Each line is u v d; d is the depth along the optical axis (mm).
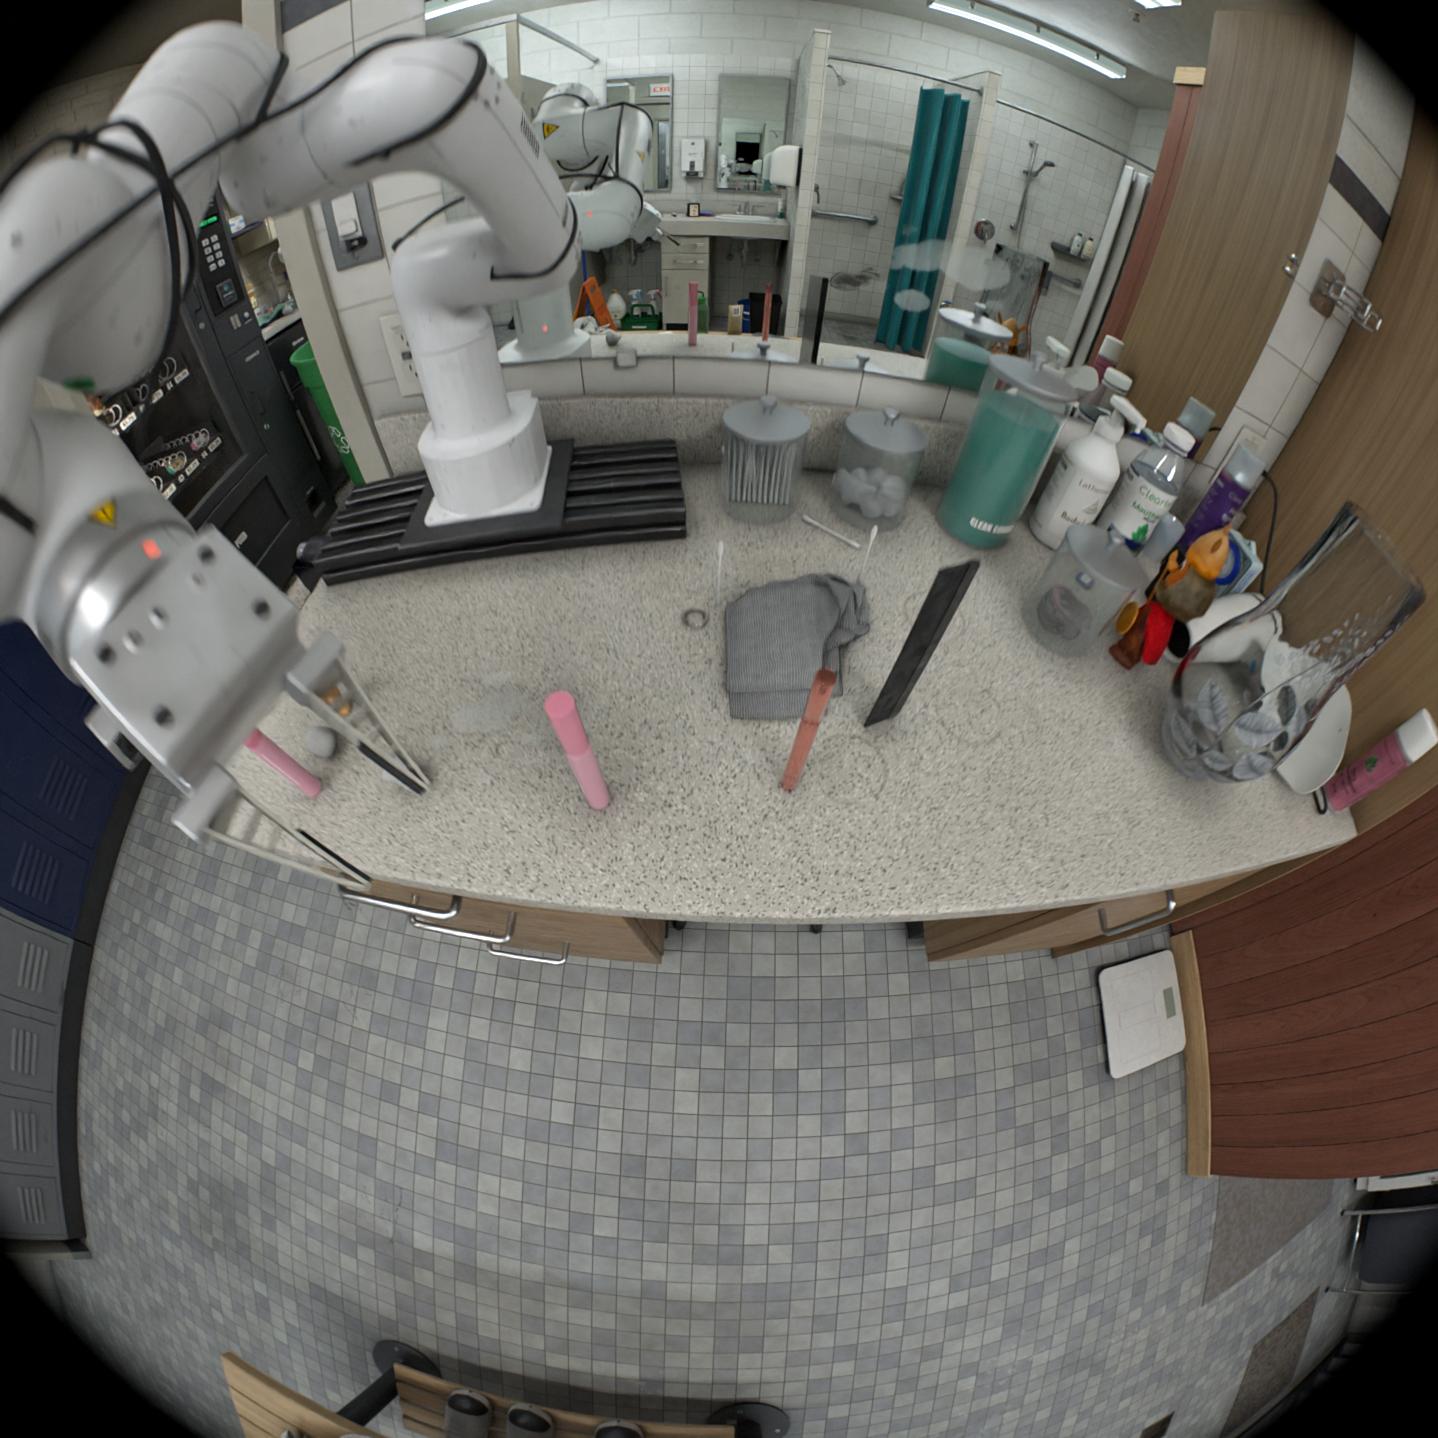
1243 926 809
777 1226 727
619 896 335
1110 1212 644
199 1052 733
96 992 694
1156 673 472
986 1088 890
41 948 538
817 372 534
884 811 378
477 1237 651
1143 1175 685
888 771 397
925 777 395
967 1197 739
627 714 416
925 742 413
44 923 581
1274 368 373
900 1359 485
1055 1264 588
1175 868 346
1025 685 451
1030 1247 633
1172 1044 865
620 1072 917
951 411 557
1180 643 468
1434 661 237
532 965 1035
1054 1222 662
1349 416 316
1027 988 1021
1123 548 414
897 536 562
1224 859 347
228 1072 732
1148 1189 656
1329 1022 463
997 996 1015
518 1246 654
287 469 1515
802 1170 804
